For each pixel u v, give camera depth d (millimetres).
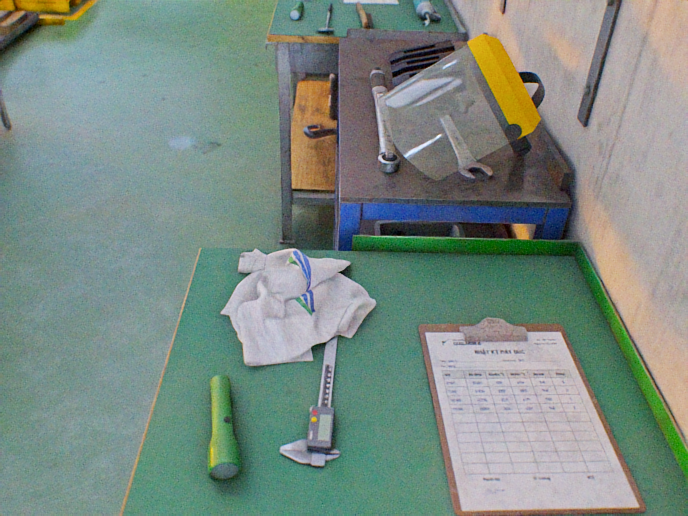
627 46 988
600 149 1077
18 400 1934
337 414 849
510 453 805
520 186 1199
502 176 1228
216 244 2623
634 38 965
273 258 1071
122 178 3025
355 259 1129
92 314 2255
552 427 840
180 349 935
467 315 1020
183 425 825
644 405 882
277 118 3631
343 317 974
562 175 1176
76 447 1807
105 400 1947
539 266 1133
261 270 1069
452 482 769
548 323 1011
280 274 994
